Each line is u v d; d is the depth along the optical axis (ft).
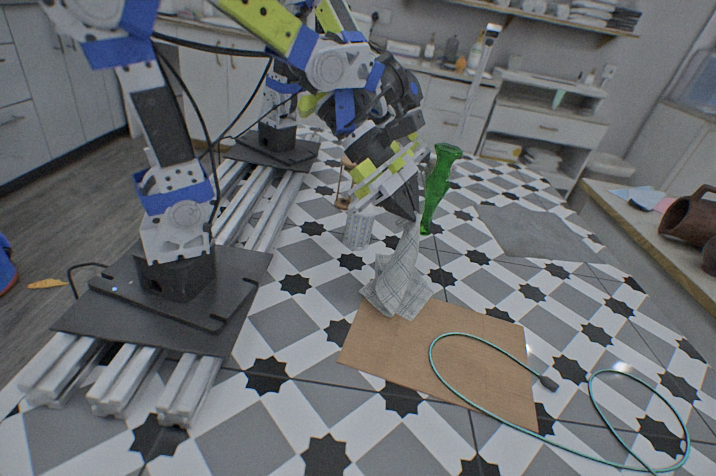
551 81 8.296
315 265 2.369
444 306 2.239
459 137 4.418
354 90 1.821
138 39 1.123
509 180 4.222
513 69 8.610
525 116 8.176
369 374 1.761
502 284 2.544
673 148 8.473
